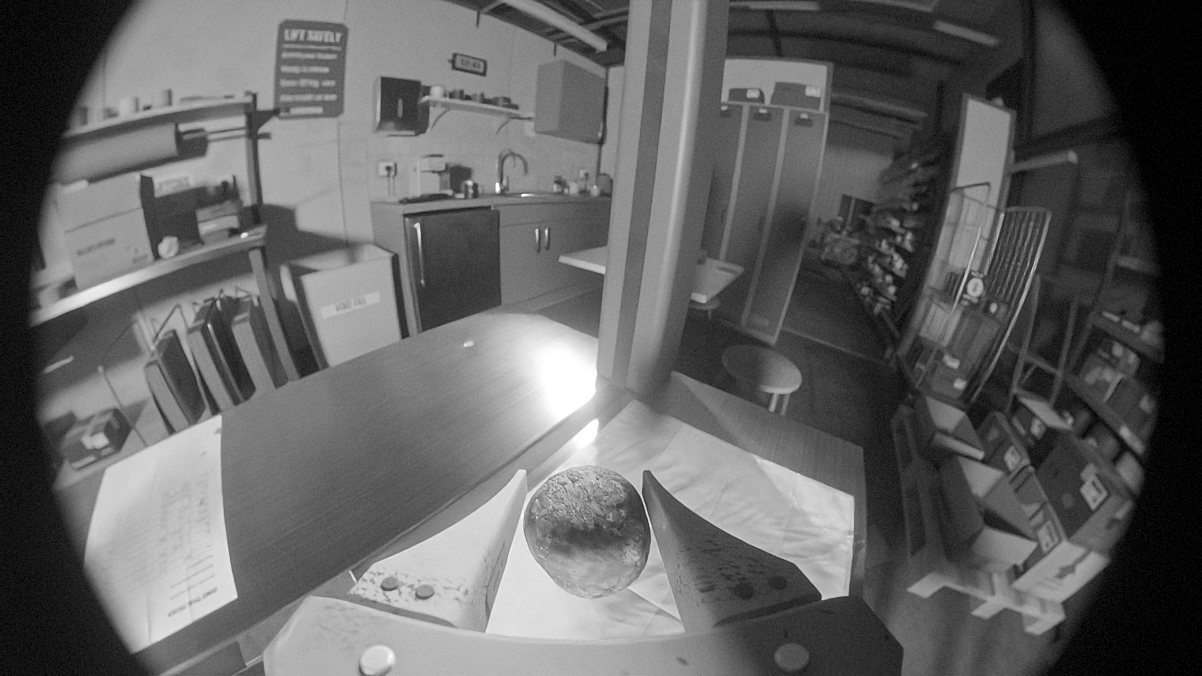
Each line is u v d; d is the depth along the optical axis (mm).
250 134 886
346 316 1304
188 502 122
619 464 265
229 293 1077
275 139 1034
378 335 1485
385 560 58
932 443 959
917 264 2304
